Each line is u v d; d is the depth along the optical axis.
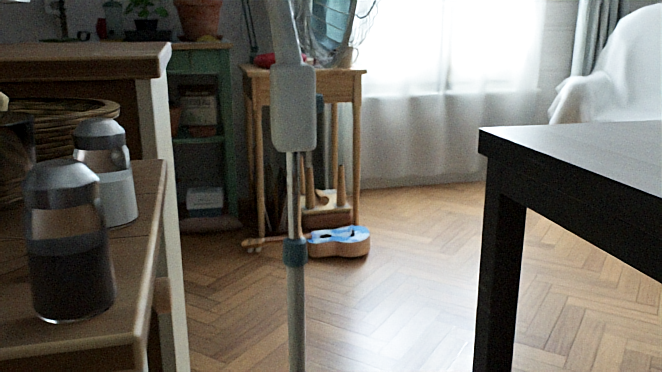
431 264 2.168
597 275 2.070
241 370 1.518
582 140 0.686
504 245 0.767
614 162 0.580
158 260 0.714
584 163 0.577
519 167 0.674
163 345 0.747
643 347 1.619
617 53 2.980
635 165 0.568
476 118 3.110
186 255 2.263
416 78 3.084
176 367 0.761
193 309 1.840
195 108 2.650
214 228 2.481
